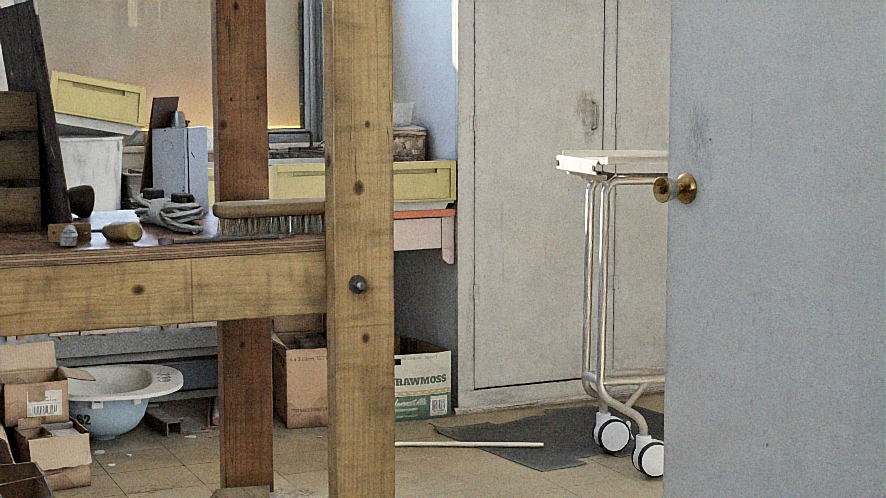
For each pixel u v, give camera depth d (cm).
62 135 472.5
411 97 529.7
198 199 235.7
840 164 269.7
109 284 192.2
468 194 499.5
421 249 528.6
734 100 292.5
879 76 260.5
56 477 413.5
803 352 280.8
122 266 192.7
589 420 494.7
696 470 309.7
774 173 284.3
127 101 475.7
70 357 511.3
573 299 521.3
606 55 515.9
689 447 311.1
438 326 518.5
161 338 524.1
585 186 518.2
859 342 268.6
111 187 459.7
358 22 198.5
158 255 194.5
